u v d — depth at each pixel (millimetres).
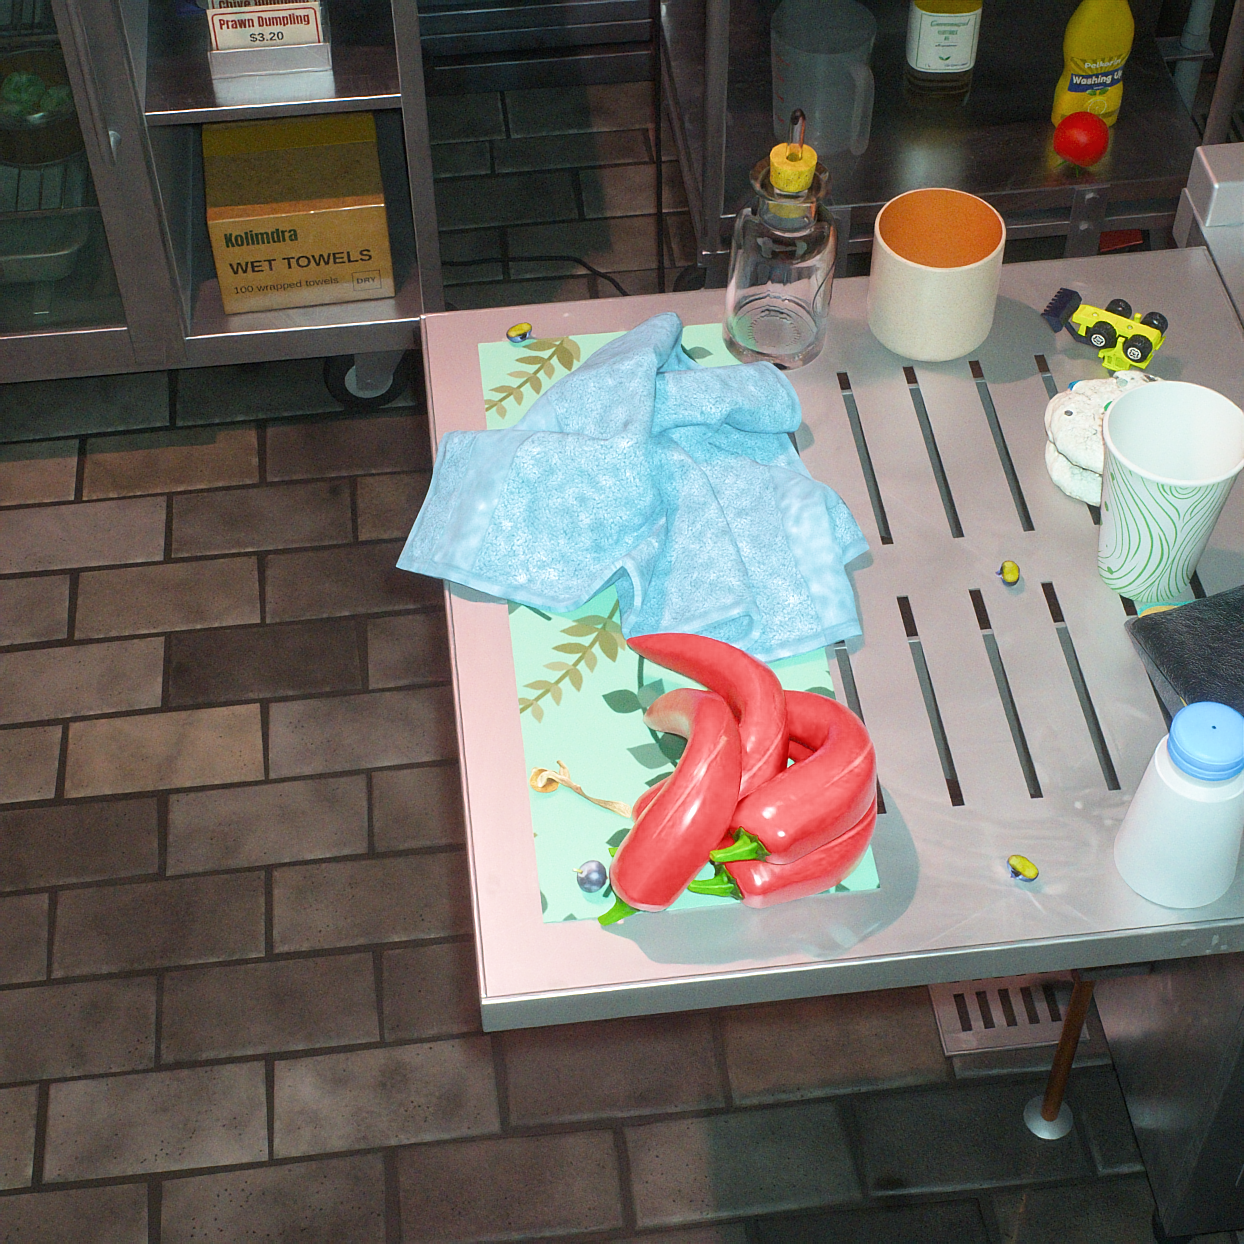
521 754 1194
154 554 2454
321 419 2593
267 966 2104
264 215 2356
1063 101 2578
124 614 2396
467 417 1366
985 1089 2012
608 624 1252
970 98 2655
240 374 2644
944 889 1135
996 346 1404
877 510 1468
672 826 1077
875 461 1338
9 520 2490
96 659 2355
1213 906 1127
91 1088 2020
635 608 1226
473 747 1197
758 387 1320
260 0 2234
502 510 1265
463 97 3001
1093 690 1220
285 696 2322
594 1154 1972
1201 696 1185
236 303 2437
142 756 2269
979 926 1120
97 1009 2075
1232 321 1417
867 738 1122
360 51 2284
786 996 1121
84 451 2564
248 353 2450
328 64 2256
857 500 1316
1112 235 2670
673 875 1086
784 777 1098
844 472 1332
